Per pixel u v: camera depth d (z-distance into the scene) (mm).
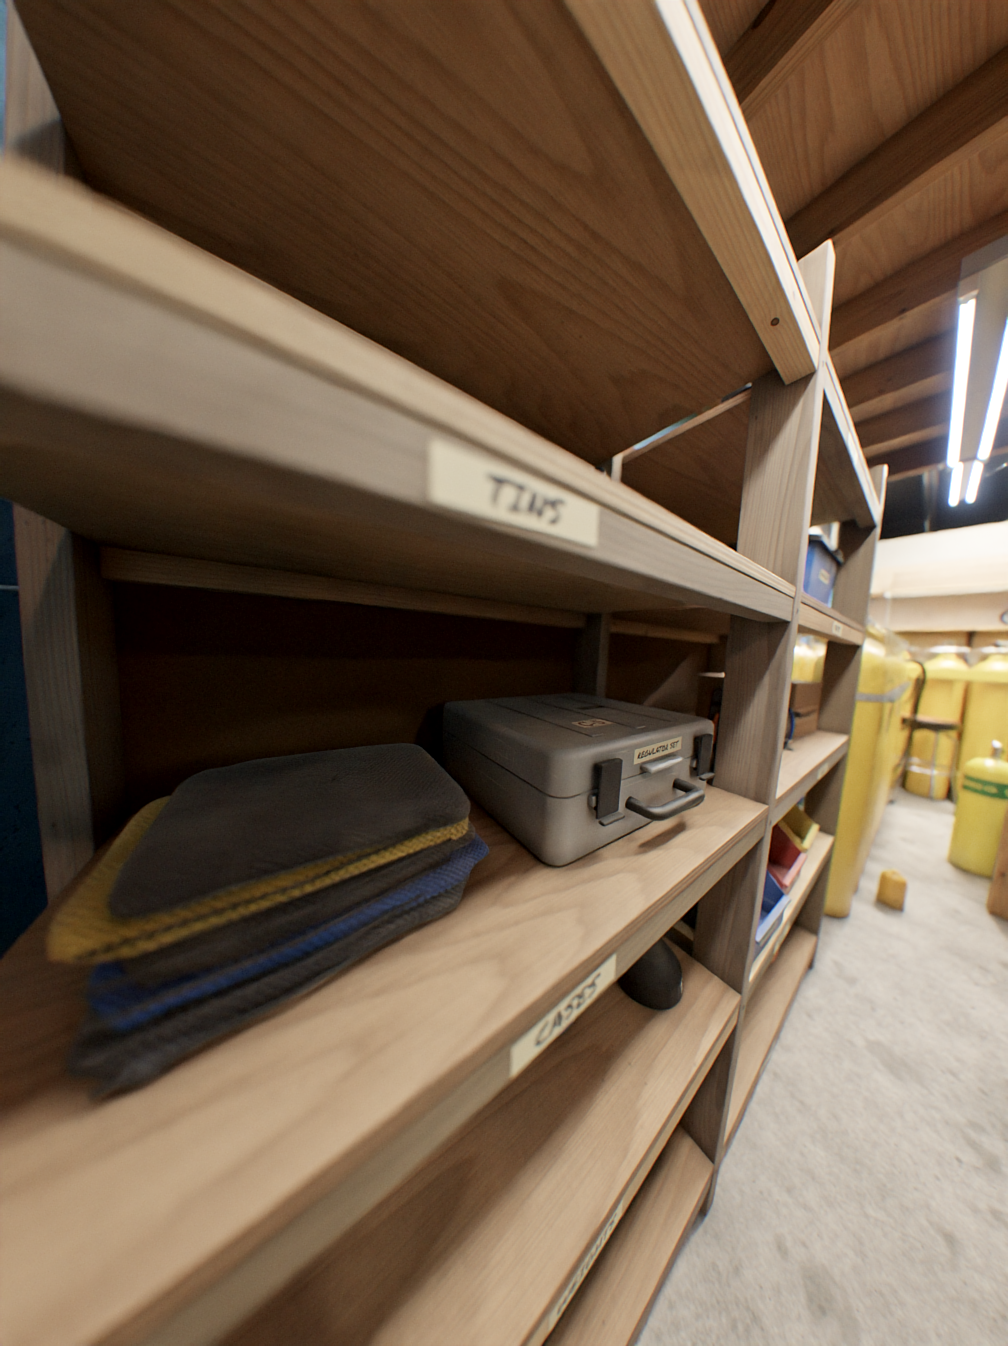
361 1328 256
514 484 163
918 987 1042
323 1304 265
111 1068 156
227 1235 120
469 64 238
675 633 1118
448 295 414
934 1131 706
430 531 169
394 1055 180
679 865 359
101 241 79
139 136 277
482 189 312
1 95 329
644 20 199
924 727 2352
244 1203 127
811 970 1099
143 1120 148
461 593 590
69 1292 105
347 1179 147
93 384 82
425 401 133
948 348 1006
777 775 523
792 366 452
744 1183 633
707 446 697
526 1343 258
